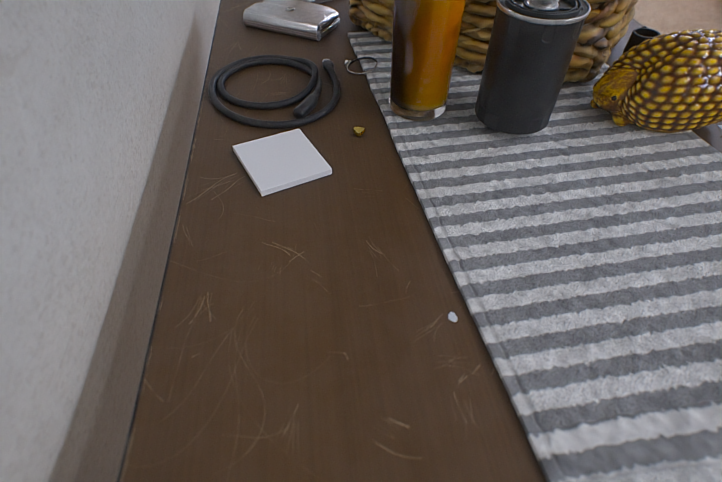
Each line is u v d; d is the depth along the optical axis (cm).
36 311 28.5
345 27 68.7
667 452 27.4
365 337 32.4
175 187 59.1
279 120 51.2
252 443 27.4
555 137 49.4
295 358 31.2
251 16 66.2
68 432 31.3
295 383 30.0
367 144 48.5
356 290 35.2
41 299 29.0
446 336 32.6
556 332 32.7
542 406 28.9
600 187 43.8
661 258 37.8
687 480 26.5
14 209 27.2
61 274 31.4
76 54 36.1
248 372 30.4
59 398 30.4
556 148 48.0
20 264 27.3
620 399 29.4
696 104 46.7
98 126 38.7
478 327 33.0
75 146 34.6
